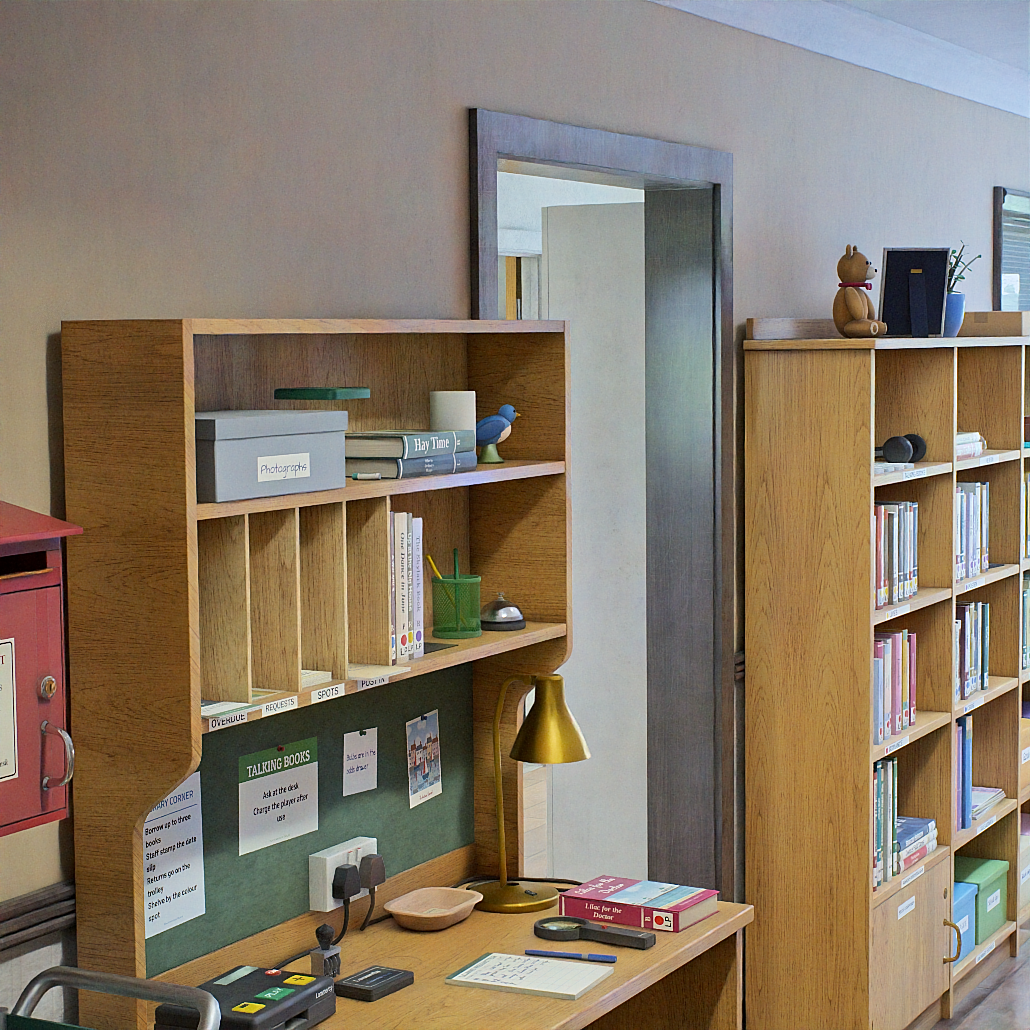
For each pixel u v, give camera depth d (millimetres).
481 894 3669
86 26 2940
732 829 4975
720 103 4837
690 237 4839
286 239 3370
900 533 5091
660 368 4897
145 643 2844
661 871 4990
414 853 3691
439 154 3770
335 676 3161
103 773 2894
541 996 3159
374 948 3416
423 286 3736
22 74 2832
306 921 3400
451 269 3818
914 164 6035
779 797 4973
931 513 5383
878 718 4975
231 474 2872
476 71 3875
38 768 2672
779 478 4915
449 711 3781
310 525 3163
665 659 4945
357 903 3529
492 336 3781
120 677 2868
